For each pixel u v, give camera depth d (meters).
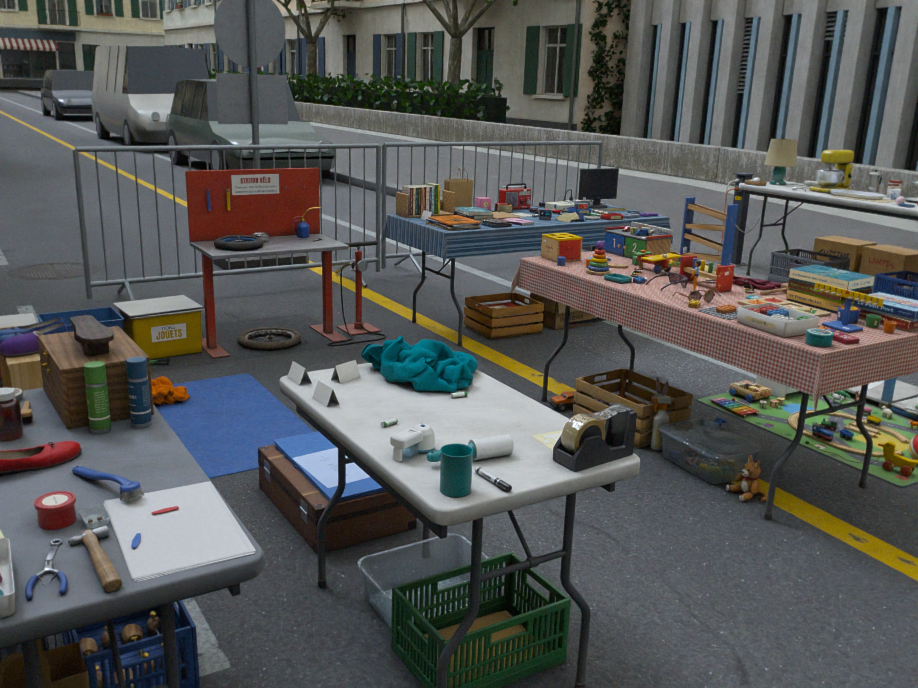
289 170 5.458
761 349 3.247
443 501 1.926
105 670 2.221
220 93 7.102
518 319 5.713
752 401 4.693
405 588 2.525
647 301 3.732
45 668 1.926
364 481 3.185
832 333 3.112
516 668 2.440
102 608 1.532
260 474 3.510
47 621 1.486
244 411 4.319
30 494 1.894
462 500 1.933
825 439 4.161
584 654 2.380
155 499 1.884
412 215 5.664
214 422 4.172
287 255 7.567
